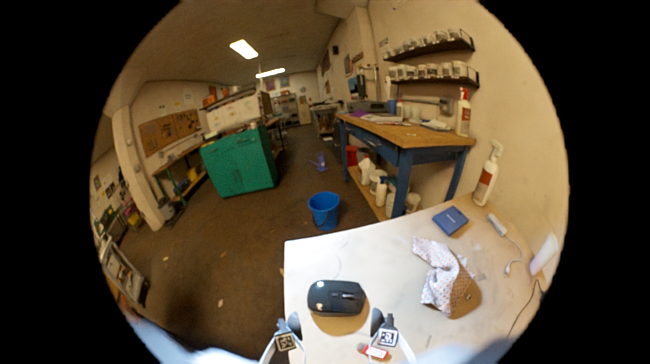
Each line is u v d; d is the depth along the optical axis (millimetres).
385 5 550
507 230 223
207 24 558
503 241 206
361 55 1248
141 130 929
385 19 716
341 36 1864
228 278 925
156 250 1017
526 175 229
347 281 241
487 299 120
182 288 718
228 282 893
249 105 1654
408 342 132
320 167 2377
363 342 153
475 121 506
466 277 190
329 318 200
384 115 830
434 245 273
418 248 286
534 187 177
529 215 209
